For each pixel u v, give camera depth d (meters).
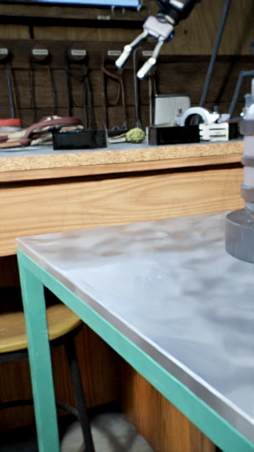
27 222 0.890
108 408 1.673
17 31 2.877
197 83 3.381
